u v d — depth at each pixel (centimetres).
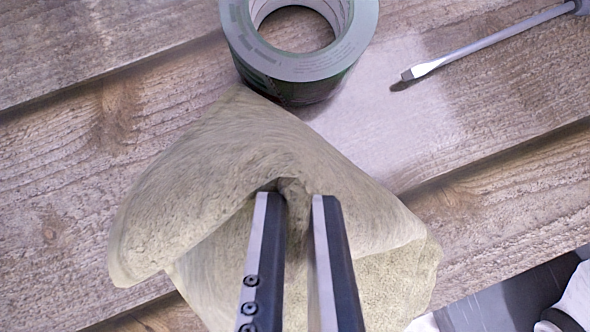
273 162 12.1
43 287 33.7
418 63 37.2
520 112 37.0
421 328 104.4
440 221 35.7
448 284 35.1
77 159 35.0
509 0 38.2
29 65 35.7
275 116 27.7
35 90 35.5
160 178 17.3
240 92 32.4
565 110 37.2
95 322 33.6
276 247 9.5
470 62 37.4
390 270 32.0
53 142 35.1
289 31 37.0
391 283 31.8
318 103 36.4
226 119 26.9
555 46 37.9
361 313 8.0
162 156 21.4
